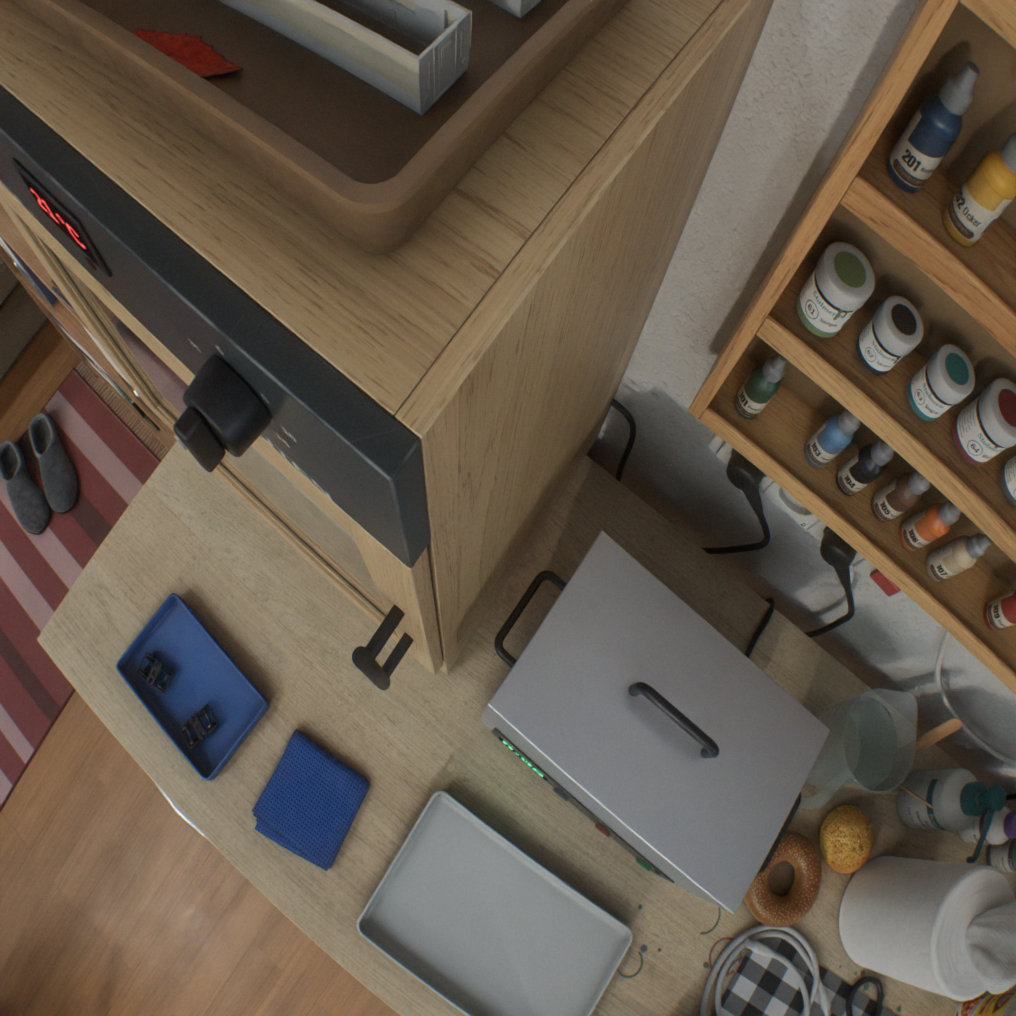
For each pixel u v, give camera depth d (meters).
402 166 0.249
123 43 0.216
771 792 0.555
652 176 0.321
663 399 0.749
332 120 0.255
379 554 0.338
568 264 0.268
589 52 0.281
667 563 0.848
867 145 0.309
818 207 0.358
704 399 0.559
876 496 0.554
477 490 0.351
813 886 0.705
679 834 0.541
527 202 0.252
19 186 0.316
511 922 0.706
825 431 0.534
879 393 0.448
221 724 0.745
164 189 0.244
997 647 0.531
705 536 0.910
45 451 1.617
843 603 0.793
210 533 0.814
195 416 0.245
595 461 0.965
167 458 0.838
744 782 0.557
